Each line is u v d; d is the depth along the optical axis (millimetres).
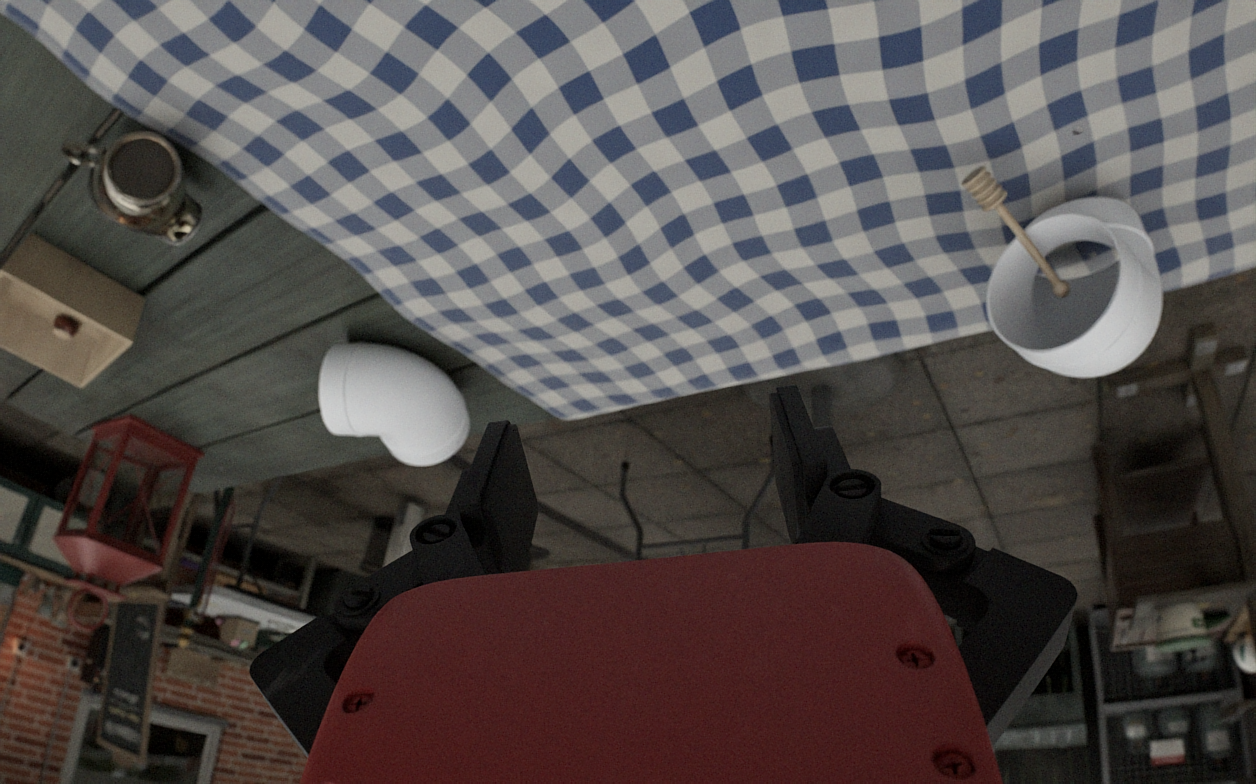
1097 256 536
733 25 406
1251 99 380
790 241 569
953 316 622
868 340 663
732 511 3263
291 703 122
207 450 1133
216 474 1240
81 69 451
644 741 86
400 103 479
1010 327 476
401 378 723
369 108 484
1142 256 435
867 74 424
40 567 3368
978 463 2612
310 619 2979
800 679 93
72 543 950
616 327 701
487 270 640
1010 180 483
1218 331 1743
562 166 522
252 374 867
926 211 522
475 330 728
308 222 598
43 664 3638
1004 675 104
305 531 4388
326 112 488
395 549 3349
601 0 399
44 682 3612
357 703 103
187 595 2774
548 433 2707
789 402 175
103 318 678
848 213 534
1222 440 1724
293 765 4926
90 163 499
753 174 511
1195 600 1509
